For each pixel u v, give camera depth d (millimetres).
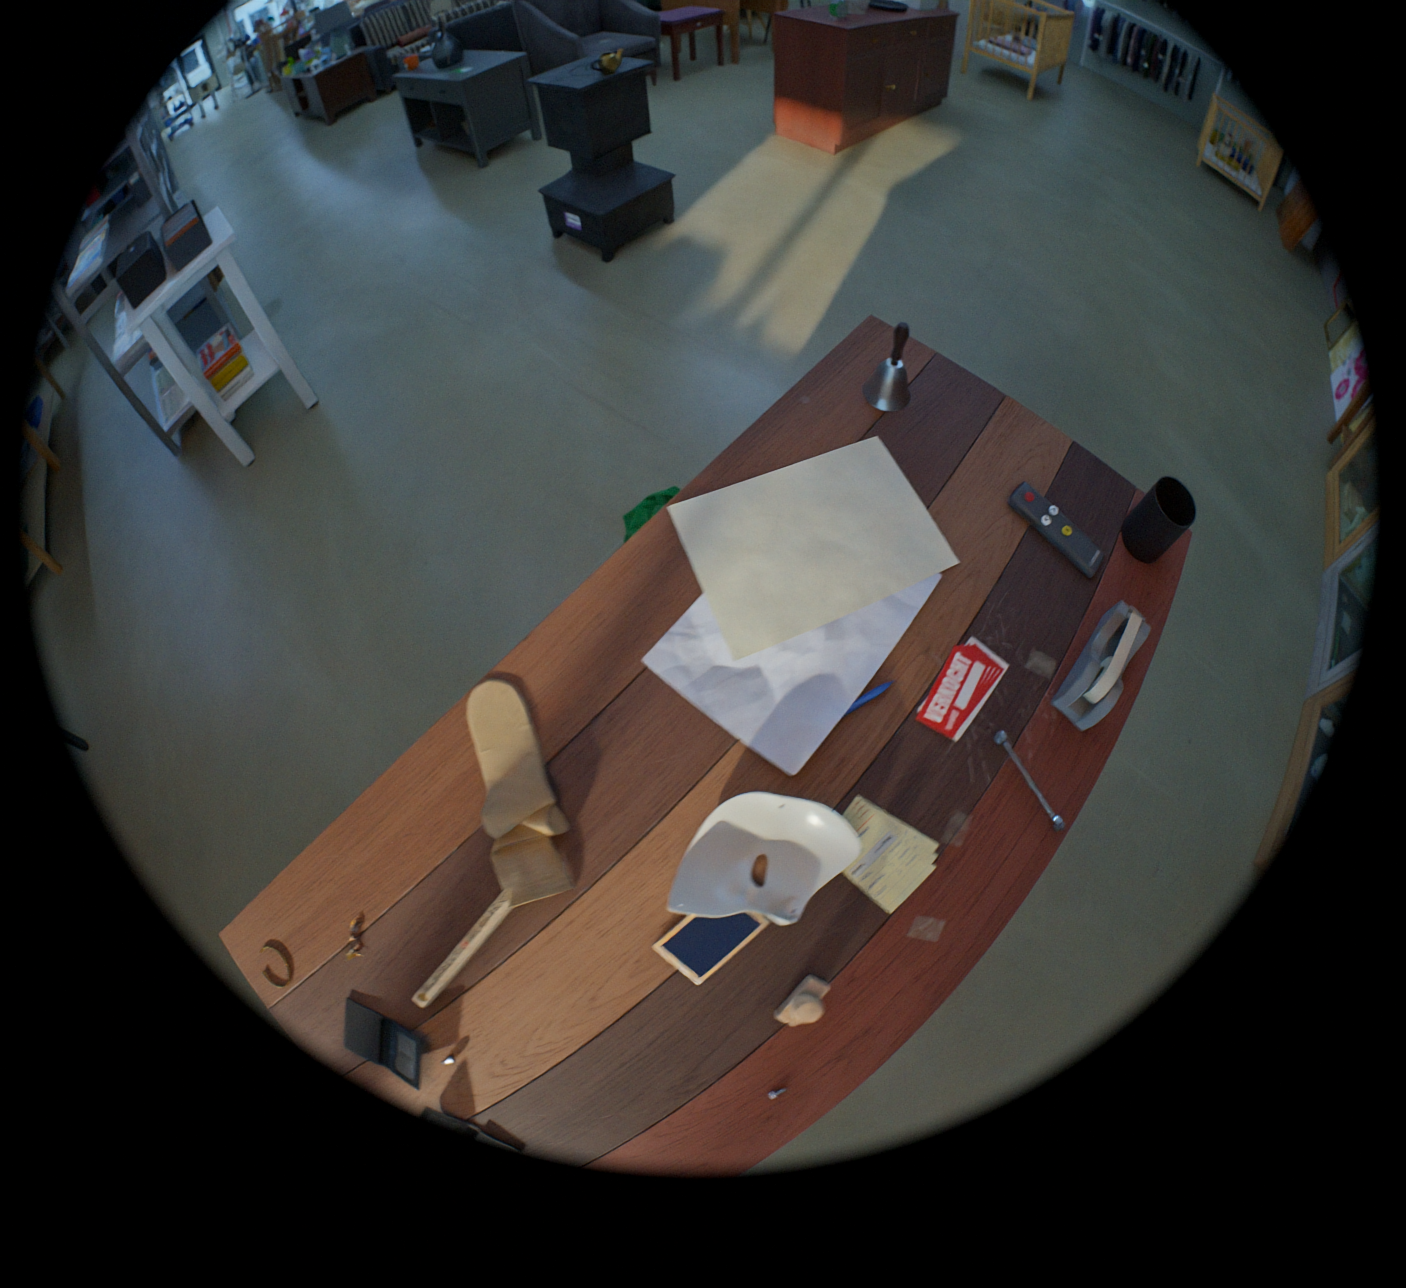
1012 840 525
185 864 1112
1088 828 1182
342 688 1493
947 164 2917
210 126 6440
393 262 2596
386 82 4311
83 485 2007
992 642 654
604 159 2165
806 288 2279
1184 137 3985
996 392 859
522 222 2666
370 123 3996
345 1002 421
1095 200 2814
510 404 2021
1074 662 629
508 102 2893
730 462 807
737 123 3193
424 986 440
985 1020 929
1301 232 2637
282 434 2034
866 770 592
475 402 2038
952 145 3076
